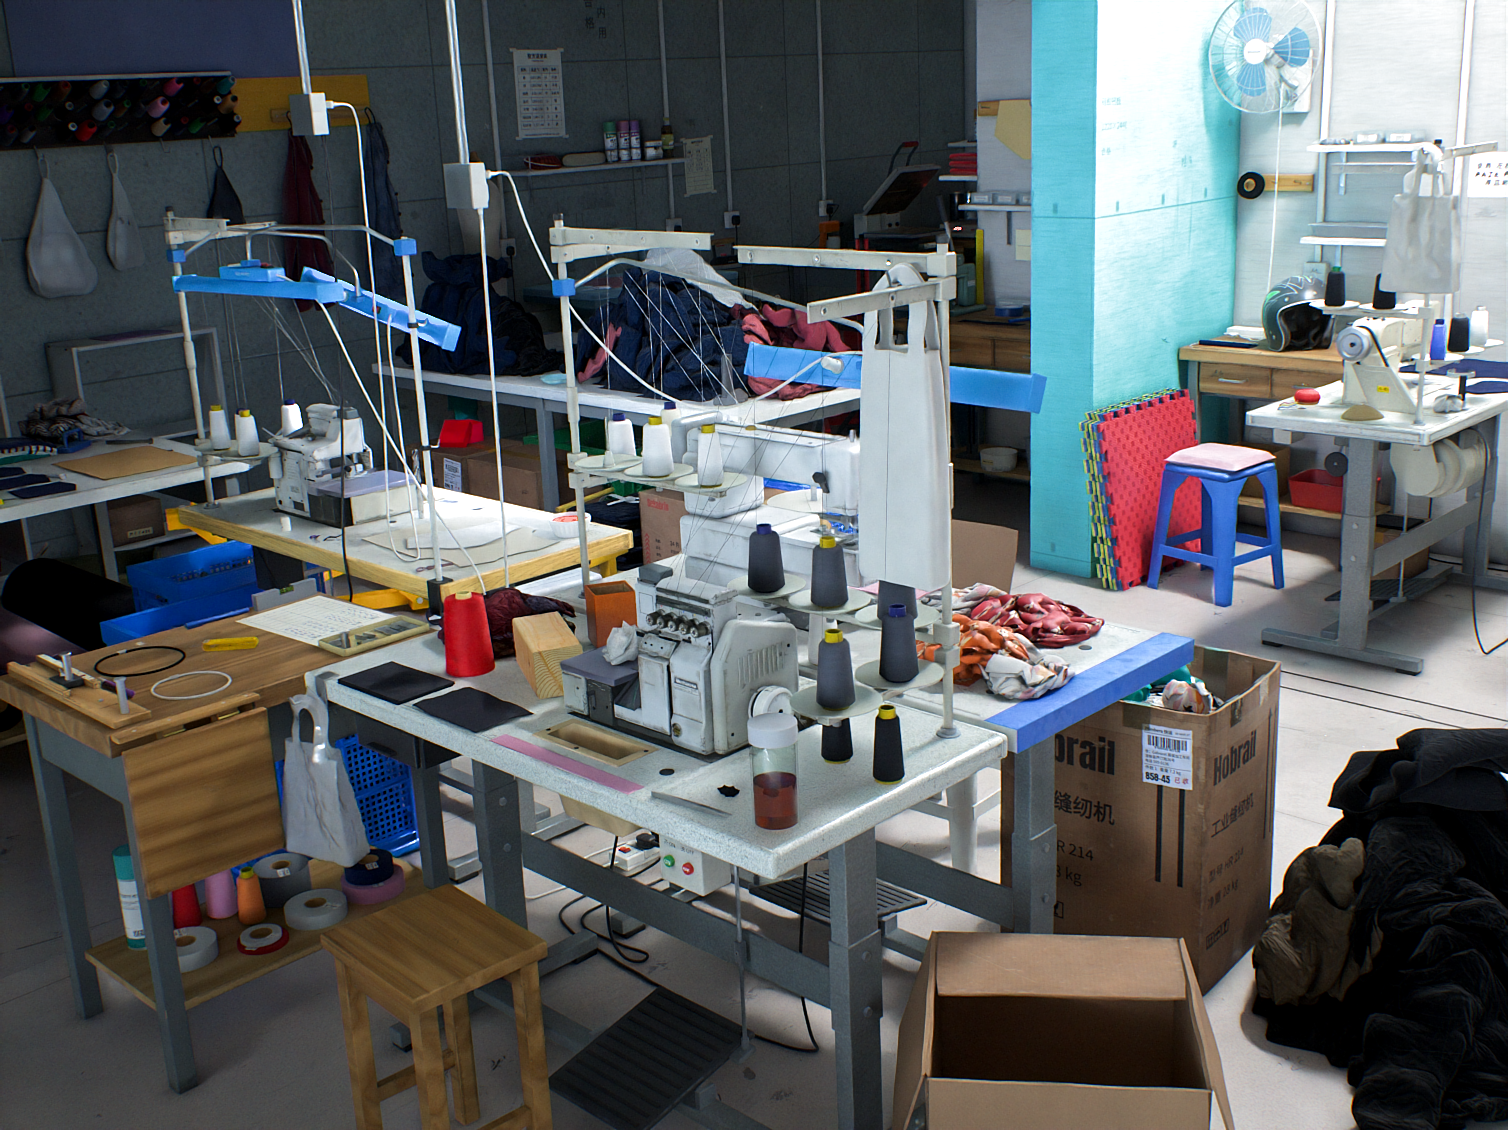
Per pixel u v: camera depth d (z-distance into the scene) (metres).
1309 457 6.277
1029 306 6.898
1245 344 5.993
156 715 2.910
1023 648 2.831
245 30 7.021
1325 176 5.969
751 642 2.564
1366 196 5.890
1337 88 5.873
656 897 3.018
